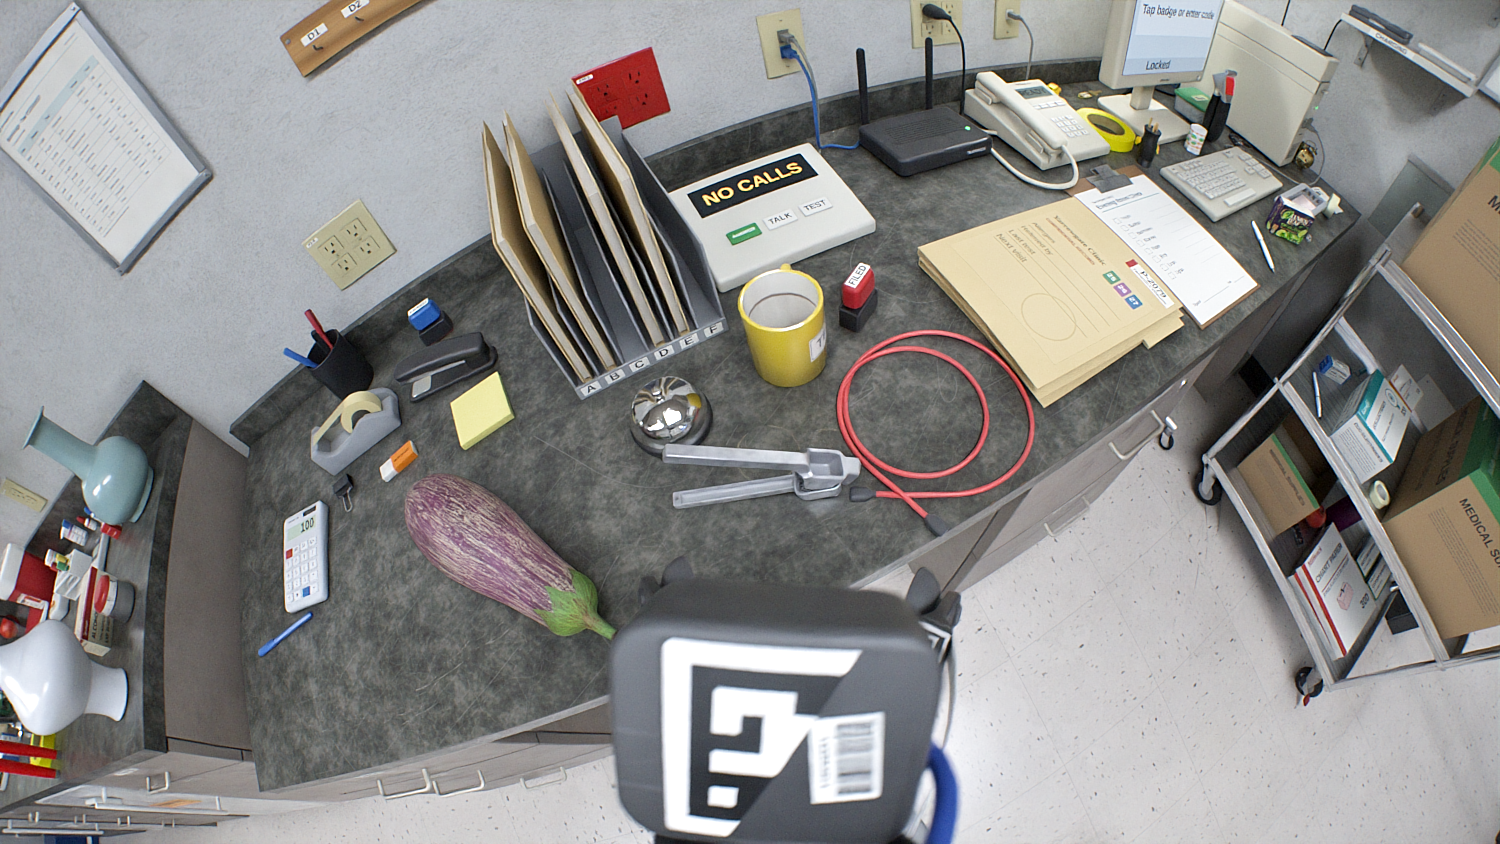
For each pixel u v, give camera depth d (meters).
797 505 0.519
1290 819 0.598
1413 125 0.343
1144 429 0.688
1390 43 0.274
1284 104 0.547
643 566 0.517
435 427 0.650
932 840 0.069
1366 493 0.529
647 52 0.600
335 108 0.454
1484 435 0.287
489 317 0.726
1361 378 0.626
